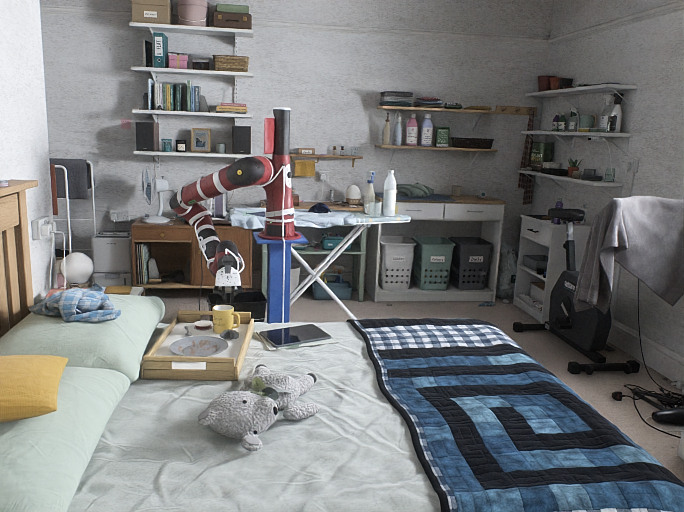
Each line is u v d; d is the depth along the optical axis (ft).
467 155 16.870
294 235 9.333
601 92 14.007
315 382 6.424
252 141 15.951
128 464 4.738
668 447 8.988
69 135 15.275
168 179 15.855
